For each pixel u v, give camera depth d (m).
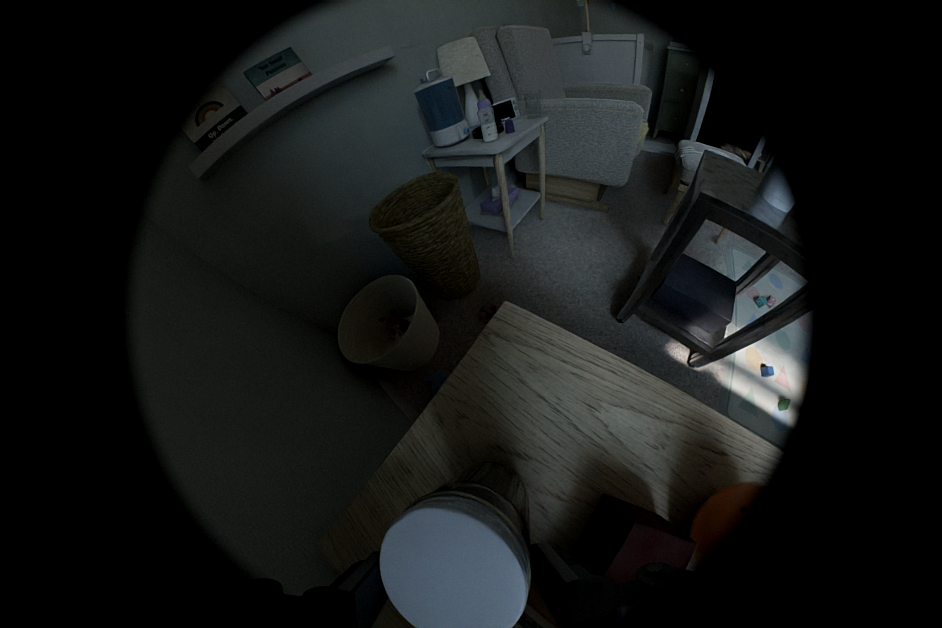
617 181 0.773
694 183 0.370
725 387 0.456
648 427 0.121
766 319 0.250
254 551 0.086
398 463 0.165
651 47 0.718
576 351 0.170
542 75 0.752
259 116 0.301
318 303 0.785
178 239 0.310
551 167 0.940
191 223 0.327
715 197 0.230
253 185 0.430
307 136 0.477
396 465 0.164
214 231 0.392
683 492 0.087
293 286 0.674
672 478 0.096
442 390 0.190
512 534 0.054
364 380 0.728
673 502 0.087
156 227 0.237
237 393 0.234
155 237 0.223
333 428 0.366
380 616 0.086
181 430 0.113
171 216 0.271
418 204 0.861
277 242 0.566
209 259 0.408
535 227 1.130
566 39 0.702
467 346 0.879
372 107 0.570
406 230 0.597
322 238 0.688
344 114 0.520
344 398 0.507
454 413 0.175
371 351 0.874
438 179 0.745
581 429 0.139
